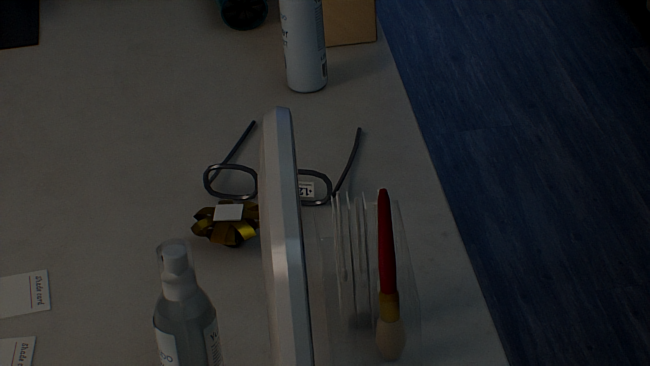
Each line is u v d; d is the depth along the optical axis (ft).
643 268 8.812
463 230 9.295
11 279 4.005
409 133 4.562
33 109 4.866
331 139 4.562
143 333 3.762
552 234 9.189
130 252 4.089
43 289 3.954
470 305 3.773
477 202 9.567
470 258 9.023
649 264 8.843
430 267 3.931
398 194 4.258
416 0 12.342
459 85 10.981
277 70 4.994
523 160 9.985
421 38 11.711
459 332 3.679
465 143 10.234
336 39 5.099
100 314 3.846
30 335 3.787
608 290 8.645
